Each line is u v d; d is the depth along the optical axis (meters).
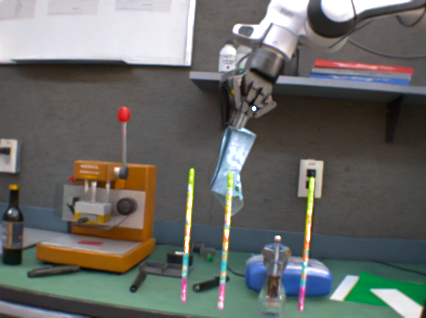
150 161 1.668
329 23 0.853
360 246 1.512
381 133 1.559
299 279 1.006
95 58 1.614
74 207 1.291
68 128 1.714
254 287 1.014
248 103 0.961
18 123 1.744
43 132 1.728
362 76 1.359
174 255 1.289
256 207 1.614
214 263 1.363
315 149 1.590
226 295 1.030
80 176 1.179
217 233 1.578
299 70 1.601
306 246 0.943
